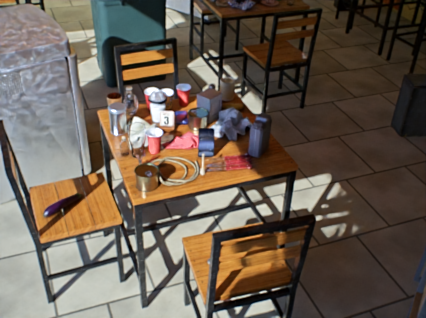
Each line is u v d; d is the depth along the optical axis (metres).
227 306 2.148
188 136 2.561
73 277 2.779
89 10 6.091
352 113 4.344
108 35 4.257
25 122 3.017
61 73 2.989
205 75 4.817
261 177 2.416
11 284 2.724
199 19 5.992
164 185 2.299
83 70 4.802
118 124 2.581
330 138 4.012
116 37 4.292
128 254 2.932
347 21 5.741
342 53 5.356
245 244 1.912
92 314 2.589
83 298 2.668
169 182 2.288
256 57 4.105
